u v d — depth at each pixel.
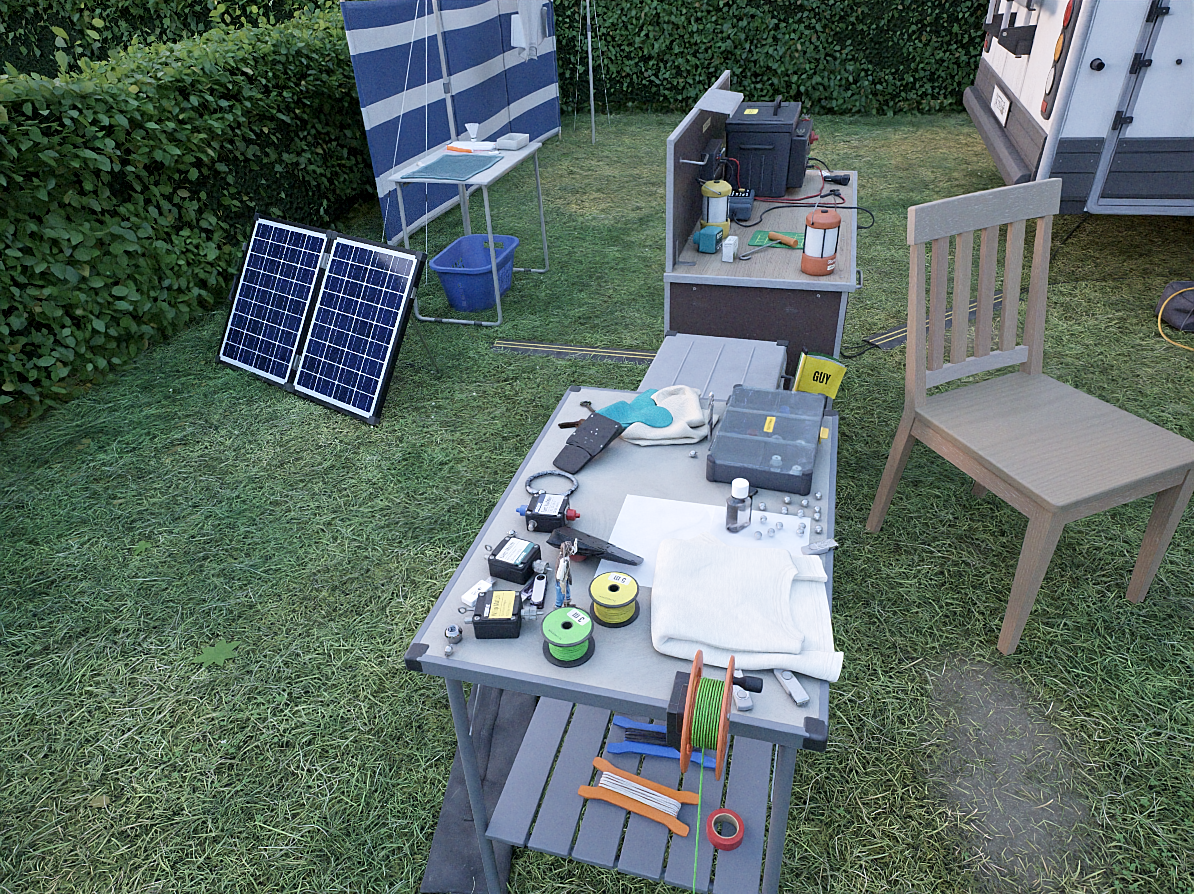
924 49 6.575
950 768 1.675
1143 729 1.725
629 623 1.072
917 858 1.522
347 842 1.585
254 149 3.921
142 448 2.897
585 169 6.041
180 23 8.172
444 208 5.010
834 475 1.341
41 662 2.035
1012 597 1.848
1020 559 1.797
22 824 1.664
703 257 2.201
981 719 1.772
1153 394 2.846
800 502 1.283
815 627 1.049
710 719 0.824
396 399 3.116
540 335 3.571
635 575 1.154
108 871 1.577
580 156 6.365
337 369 3.064
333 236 3.144
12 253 2.807
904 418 2.056
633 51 7.166
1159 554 1.956
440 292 4.060
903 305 3.665
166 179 3.457
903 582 2.143
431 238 4.781
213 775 1.737
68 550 2.406
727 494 1.310
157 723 1.865
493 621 1.045
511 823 1.291
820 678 0.976
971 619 2.022
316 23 4.765
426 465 2.722
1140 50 3.084
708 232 2.193
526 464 1.409
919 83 6.726
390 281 2.967
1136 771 1.659
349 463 2.709
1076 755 1.684
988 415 1.967
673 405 1.514
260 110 3.836
